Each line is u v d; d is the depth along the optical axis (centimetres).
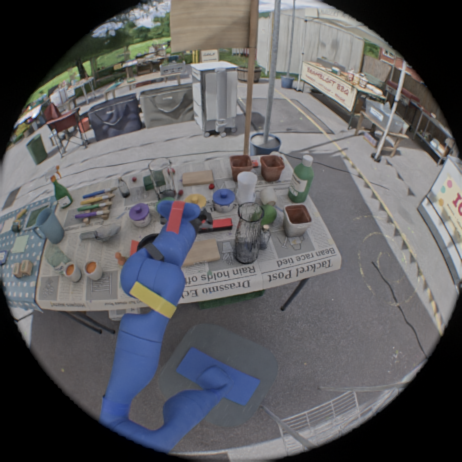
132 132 265.1
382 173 223.7
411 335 103.9
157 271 30.3
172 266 32.1
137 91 404.3
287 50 413.4
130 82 263.3
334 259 70.3
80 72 661.0
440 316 106.1
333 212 179.0
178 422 25.3
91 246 70.9
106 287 61.6
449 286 122.6
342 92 263.1
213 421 63.6
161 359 105.9
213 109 211.8
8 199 191.1
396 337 106.3
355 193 196.1
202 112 219.4
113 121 241.2
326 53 417.9
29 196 192.0
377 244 158.2
